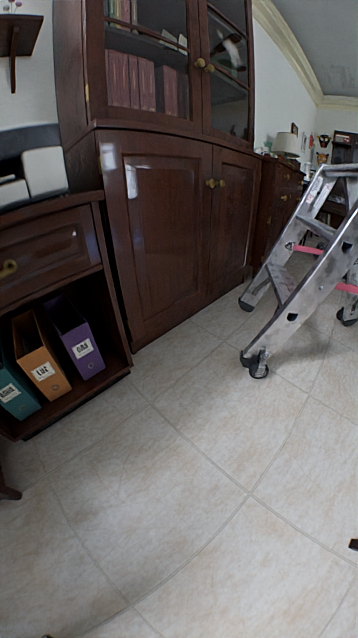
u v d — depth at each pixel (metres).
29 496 0.359
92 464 0.467
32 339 0.650
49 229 0.315
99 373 0.644
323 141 1.894
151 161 0.456
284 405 0.593
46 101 0.362
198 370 0.741
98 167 0.386
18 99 0.300
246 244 1.050
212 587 0.210
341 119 1.500
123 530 0.328
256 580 0.208
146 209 0.525
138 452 0.504
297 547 0.250
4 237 0.260
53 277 0.365
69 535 0.298
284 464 0.439
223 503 0.380
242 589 0.195
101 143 0.342
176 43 0.275
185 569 0.251
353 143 1.591
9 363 0.454
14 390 0.435
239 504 0.373
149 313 0.746
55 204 0.289
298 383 0.655
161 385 0.693
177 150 0.481
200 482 0.431
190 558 0.273
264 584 0.195
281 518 0.322
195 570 0.248
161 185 0.515
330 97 1.364
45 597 0.147
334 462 0.405
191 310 0.978
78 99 0.303
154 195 0.518
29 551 0.235
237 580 0.216
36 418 0.495
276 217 1.039
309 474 0.399
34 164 0.240
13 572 0.173
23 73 0.247
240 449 0.496
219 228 0.812
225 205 0.758
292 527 0.296
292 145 1.127
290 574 0.199
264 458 0.464
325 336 0.841
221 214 0.775
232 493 0.399
